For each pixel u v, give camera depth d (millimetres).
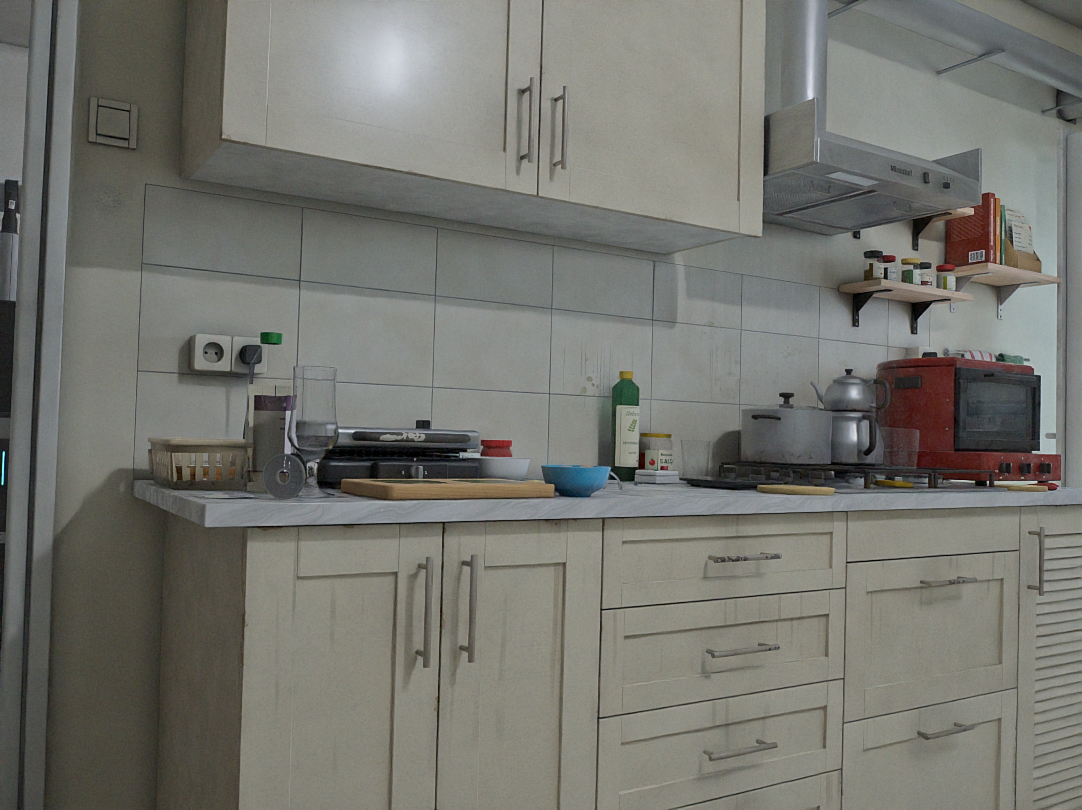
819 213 2474
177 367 1775
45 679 1619
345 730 1347
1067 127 3377
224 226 1824
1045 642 2258
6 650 1605
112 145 1715
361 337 1967
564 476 1557
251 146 1538
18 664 1613
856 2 2519
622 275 2323
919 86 2937
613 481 2093
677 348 2411
